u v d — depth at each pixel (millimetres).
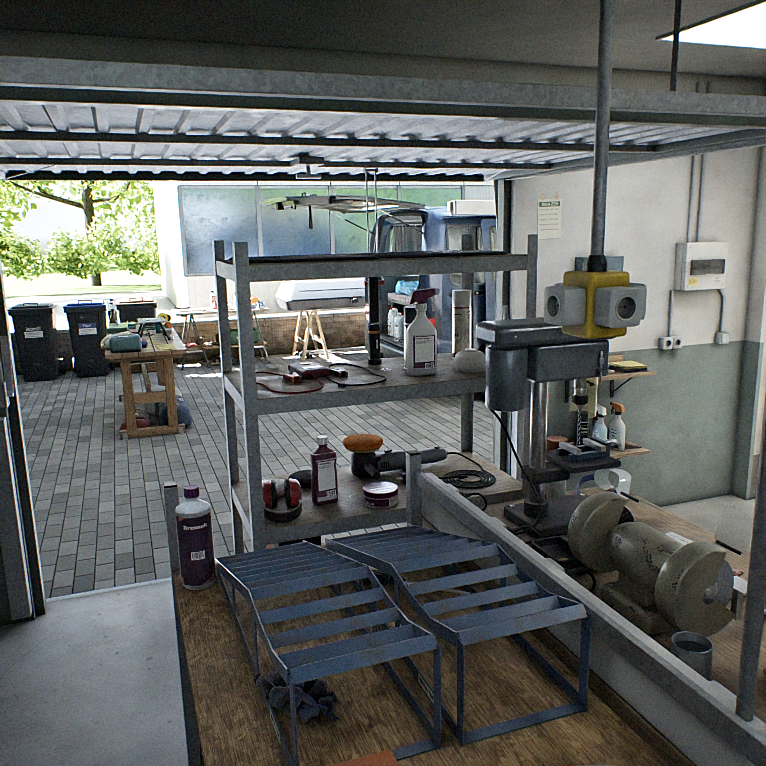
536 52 3451
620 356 4212
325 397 2034
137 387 8422
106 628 3286
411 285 7932
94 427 6714
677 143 2555
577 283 1334
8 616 3330
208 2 2598
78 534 4329
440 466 2563
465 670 1415
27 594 3277
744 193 4307
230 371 2367
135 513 4631
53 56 2961
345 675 1407
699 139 2459
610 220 4024
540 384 1983
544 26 3002
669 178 4104
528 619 1222
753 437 4553
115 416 7108
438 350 6997
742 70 3960
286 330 10449
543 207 3863
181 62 3128
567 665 1479
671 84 2679
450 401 7437
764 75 4109
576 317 1315
